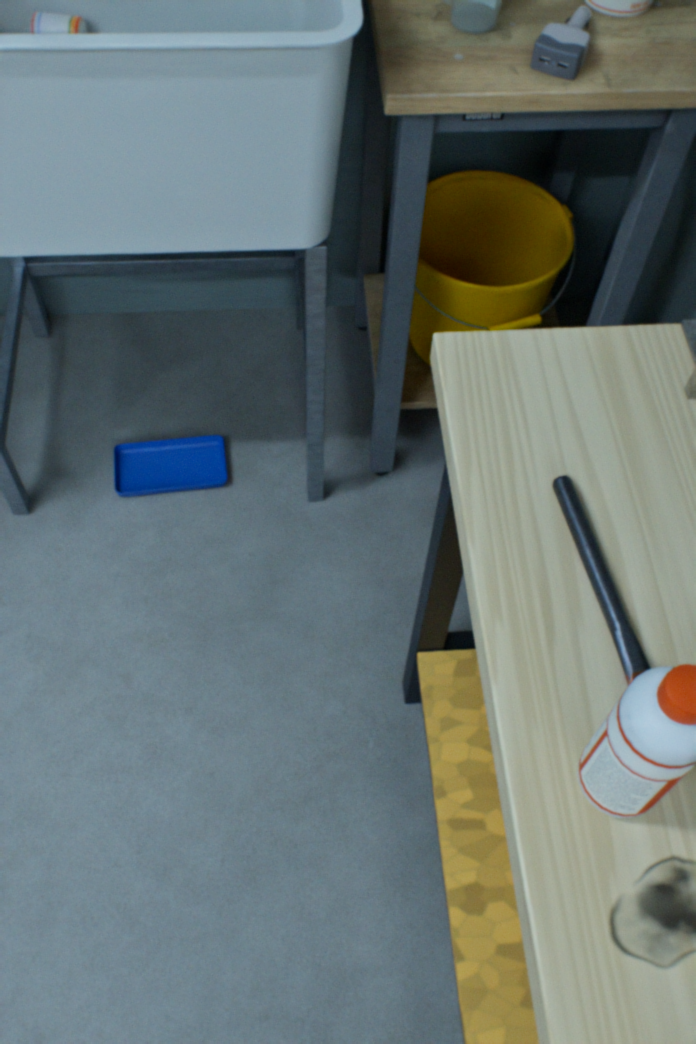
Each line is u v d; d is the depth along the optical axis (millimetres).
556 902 659
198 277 1943
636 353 925
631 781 624
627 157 1782
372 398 1911
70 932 1381
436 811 1290
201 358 1950
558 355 920
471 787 1302
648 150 1280
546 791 699
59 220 1190
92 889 1412
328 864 1441
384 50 1166
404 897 1421
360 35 1545
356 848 1455
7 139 1083
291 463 1822
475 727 1346
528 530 815
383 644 1632
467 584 817
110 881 1418
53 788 1486
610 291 1452
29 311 1900
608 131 1732
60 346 1953
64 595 1660
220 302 2005
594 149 1761
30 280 1835
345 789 1501
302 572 1699
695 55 1181
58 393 1890
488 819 1280
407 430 1872
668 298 1670
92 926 1386
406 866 1444
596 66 1163
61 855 1435
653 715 576
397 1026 1333
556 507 829
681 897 664
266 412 1883
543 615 774
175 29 1473
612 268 1433
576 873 670
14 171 1122
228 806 1481
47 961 1360
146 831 1457
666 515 828
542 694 738
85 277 1920
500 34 1191
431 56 1163
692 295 1574
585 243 1948
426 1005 1347
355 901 1415
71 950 1369
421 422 1884
